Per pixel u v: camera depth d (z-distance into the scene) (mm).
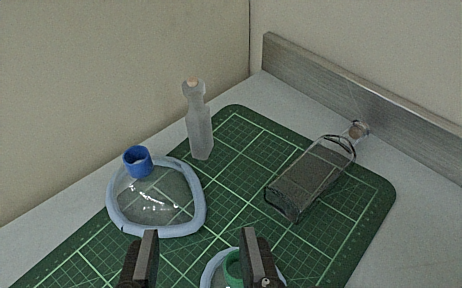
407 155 395
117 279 314
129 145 479
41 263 328
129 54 396
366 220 340
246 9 484
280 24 463
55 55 339
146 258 155
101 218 358
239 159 401
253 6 485
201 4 426
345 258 315
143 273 146
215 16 452
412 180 372
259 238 176
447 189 362
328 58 430
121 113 437
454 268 307
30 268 329
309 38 437
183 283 308
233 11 469
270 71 505
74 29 337
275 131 428
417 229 333
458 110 338
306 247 324
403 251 320
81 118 401
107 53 376
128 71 408
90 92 389
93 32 352
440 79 335
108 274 317
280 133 425
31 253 339
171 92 476
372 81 398
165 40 419
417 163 386
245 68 560
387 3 336
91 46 359
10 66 317
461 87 324
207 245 331
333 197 359
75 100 382
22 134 362
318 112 451
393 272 307
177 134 438
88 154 438
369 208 348
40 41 322
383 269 310
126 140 470
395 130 388
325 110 452
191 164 399
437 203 351
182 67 464
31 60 326
